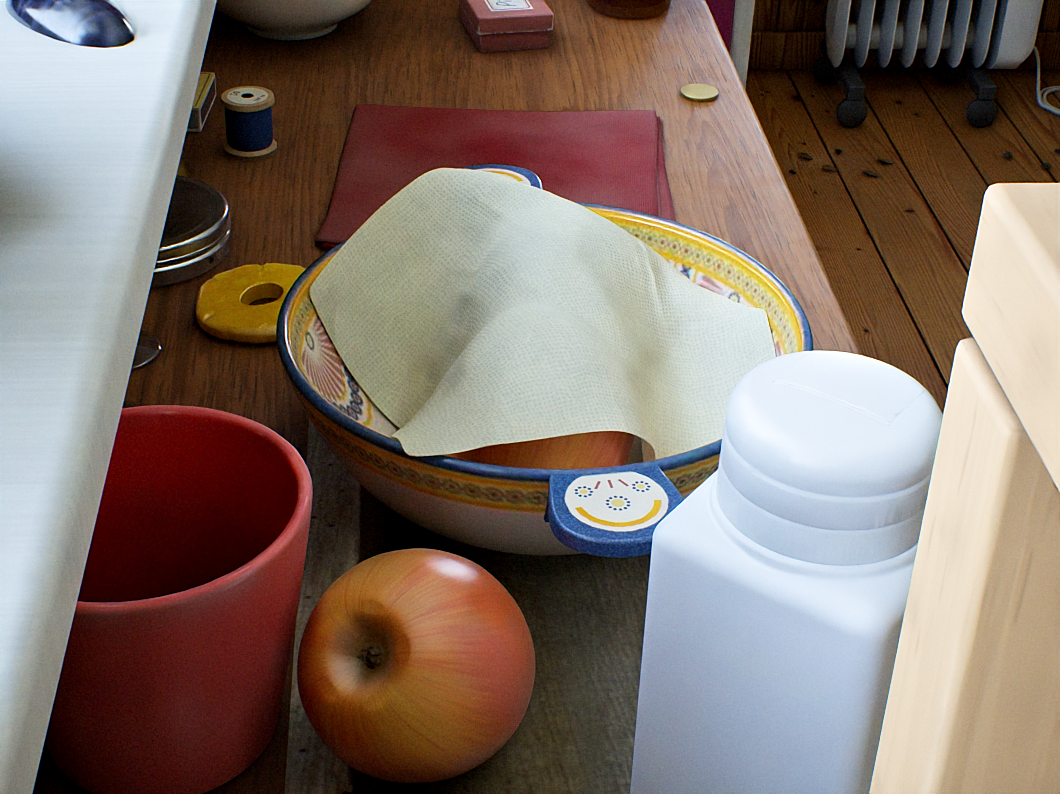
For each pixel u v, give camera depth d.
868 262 2.441
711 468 0.608
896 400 0.456
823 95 2.945
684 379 0.702
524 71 1.079
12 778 0.255
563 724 0.588
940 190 2.645
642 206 0.921
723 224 0.911
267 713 0.559
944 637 0.179
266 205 0.913
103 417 0.336
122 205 0.399
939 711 0.181
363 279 0.722
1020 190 0.166
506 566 0.660
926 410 0.454
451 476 0.592
